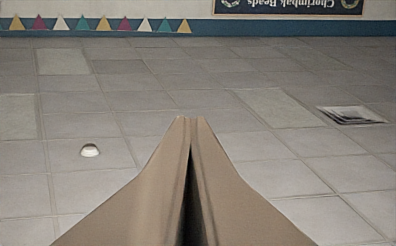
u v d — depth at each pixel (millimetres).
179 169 97
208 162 100
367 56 8122
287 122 5512
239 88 6407
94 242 75
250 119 5515
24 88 5991
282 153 4806
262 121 5470
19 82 6165
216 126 5293
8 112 5346
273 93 6329
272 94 6294
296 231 80
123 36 8414
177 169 96
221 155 103
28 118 5234
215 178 94
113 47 7793
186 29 8583
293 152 4828
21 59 7005
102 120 5269
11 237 3428
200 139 109
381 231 3721
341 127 5447
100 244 74
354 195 4175
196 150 105
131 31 8420
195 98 6003
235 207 85
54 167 4325
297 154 4794
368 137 5245
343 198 4114
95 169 4325
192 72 6883
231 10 8679
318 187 4268
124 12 8309
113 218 81
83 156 4529
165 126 5219
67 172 4255
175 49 7891
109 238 76
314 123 5528
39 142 4737
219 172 96
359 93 6485
